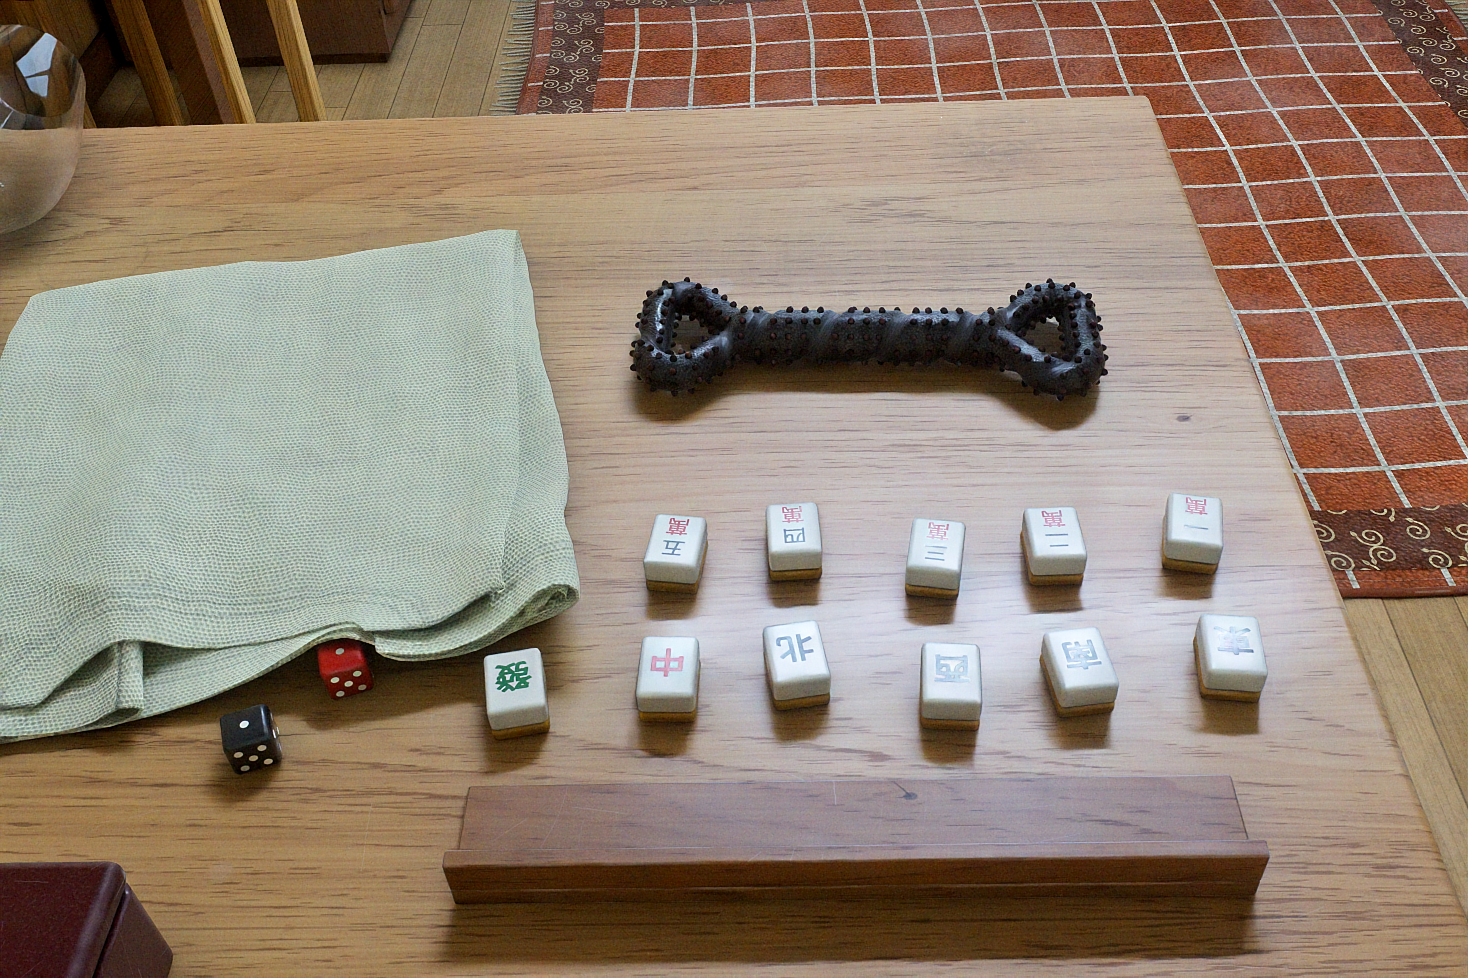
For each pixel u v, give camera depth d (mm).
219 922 453
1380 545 1560
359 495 581
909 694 507
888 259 697
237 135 809
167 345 641
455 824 475
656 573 538
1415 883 446
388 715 509
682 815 465
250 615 541
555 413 608
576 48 2470
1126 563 547
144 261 722
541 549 525
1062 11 2496
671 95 2339
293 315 668
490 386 619
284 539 566
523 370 626
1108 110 790
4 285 712
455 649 510
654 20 2535
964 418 611
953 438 602
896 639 525
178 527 564
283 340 657
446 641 514
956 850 435
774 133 787
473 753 496
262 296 674
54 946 390
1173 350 638
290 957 443
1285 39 2391
